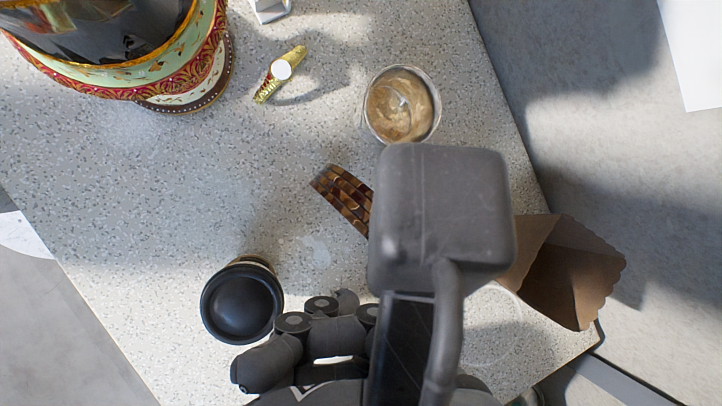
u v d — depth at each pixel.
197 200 0.375
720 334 0.351
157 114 0.359
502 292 0.467
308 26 0.380
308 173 0.397
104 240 0.361
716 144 0.273
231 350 0.400
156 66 0.219
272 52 0.375
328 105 0.393
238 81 0.371
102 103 0.347
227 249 0.387
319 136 0.395
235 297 0.288
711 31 0.239
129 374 1.175
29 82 0.333
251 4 0.359
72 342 1.128
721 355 0.362
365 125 0.374
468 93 0.427
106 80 0.218
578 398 0.698
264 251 0.396
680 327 0.390
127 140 0.355
